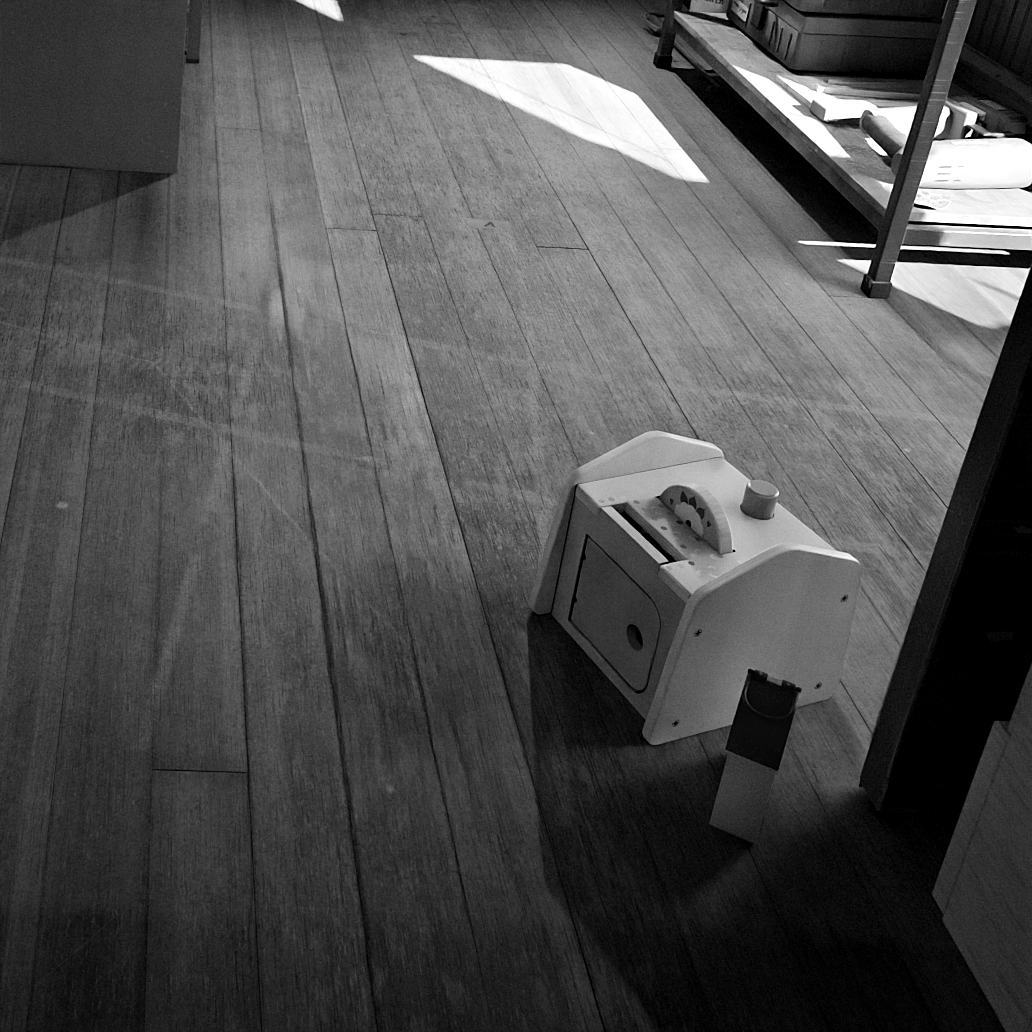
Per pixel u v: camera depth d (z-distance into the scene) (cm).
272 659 152.0
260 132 290.4
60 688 146.0
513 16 378.7
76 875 126.1
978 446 123.5
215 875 127.1
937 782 136.2
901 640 162.6
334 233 249.2
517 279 237.9
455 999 118.1
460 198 266.9
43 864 126.8
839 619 147.6
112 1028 113.7
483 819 134.8
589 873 130.3
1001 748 121.7
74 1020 114.1
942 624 128.3
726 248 254.8
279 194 262.8
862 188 246.6
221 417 193.6
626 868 131.2
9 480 177.4
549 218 261.4
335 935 122.5
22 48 256.8
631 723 147.5
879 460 195.8
